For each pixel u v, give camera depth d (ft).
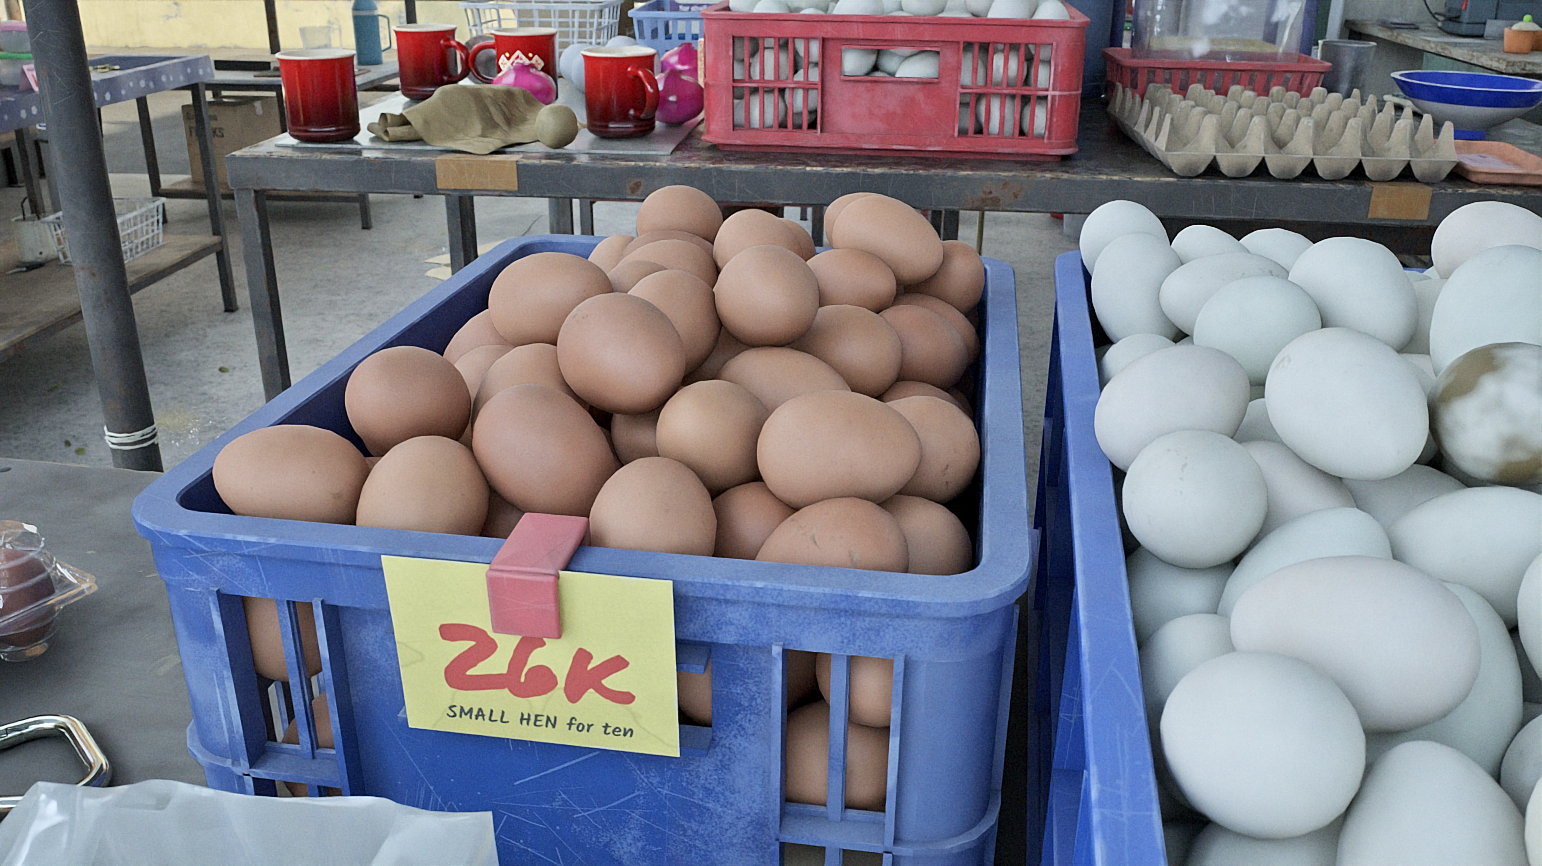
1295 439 1.328
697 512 1.334
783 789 1.355
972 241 15.501
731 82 4.517
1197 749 0.941
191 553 1.336
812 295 1.648
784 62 4.555
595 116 4.744
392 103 5.634
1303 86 5.381
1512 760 1.048
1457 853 0.862
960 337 1.918
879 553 1.281
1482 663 1.089
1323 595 1.032
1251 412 1.579
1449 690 0.986
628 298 1.537
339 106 4.624
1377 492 1.401
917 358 1.850
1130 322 2.013
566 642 1.261
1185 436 1.295
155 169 15.774
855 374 1.747
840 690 1.300
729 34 4.454
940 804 1.319
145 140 15.616
